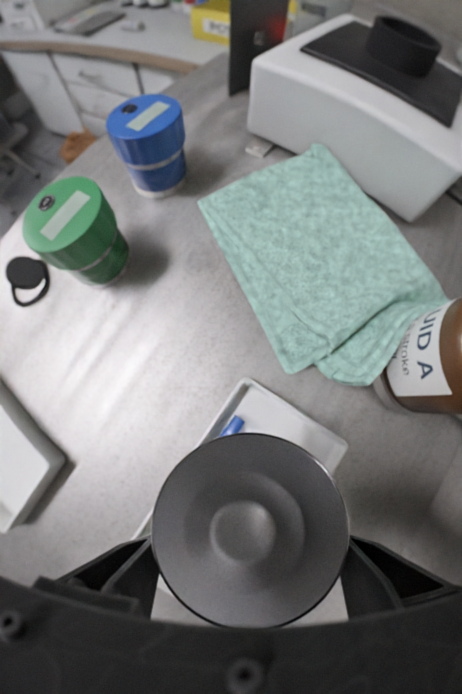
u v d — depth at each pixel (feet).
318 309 0.779
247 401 0.769
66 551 0.653
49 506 0.681
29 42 2.046
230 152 0.970
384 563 0.237
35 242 0.548
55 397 0.755
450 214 0.965
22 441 0.710
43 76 2.791
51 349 0.785
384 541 0.697
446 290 0.883
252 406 0.767
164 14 2.133
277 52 0.673
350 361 0.738
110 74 2.369
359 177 0.869
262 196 0.860
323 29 0.748
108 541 0.671
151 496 0.710
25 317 0.803
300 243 0.835
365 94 0.638
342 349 0.764
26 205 4.225
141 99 0.663
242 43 0.822
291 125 0.833
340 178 0.858
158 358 0.794
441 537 0.595
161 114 0.646
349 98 0.635
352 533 0.703
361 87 0.646
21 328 0.795
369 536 0.701
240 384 0.717
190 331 0.814
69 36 2.040
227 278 0.853
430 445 0.765
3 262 0.843
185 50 1.885
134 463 0.728
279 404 0.762
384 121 0.633
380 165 0.773
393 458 0.755
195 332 0.814
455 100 0.648
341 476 0.741
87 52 2.014
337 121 0.722
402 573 0.216
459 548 0.517
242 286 0.814
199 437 0.752
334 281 0.812
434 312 0.562
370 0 1.546
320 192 0.884
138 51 1.847
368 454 0.756
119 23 2.085
